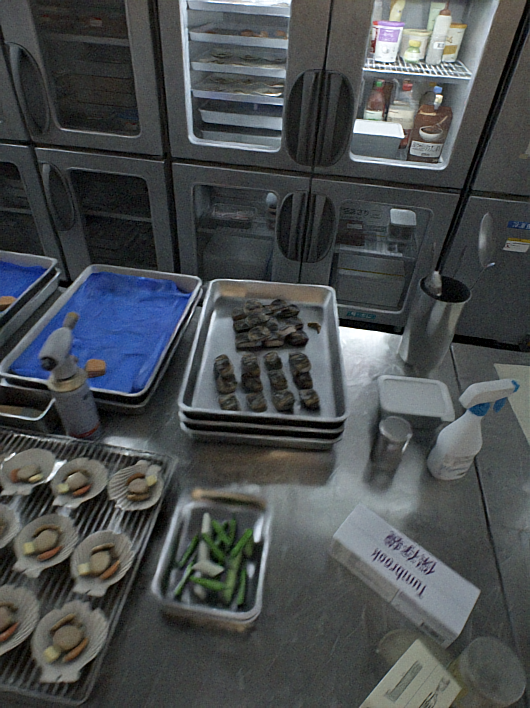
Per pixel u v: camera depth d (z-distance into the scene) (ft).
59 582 2.303
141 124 6.334
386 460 2.997
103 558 2.333
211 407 3.122
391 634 2.320
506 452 3.229
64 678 1.957
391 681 1.958
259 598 2.257
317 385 3.333
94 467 2.782
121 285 4.312
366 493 2.926
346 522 2.554
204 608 2.210
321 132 5.989
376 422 3.380
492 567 2.604
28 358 3.444
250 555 2.471
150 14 5.530
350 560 2.493
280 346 3.644
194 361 3.270
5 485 2.635
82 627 2.143
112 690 2.089
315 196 6.580
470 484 3.015
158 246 7.597
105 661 2.172
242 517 2.685
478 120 5.624
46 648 2.058
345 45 5.354
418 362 3.819
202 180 6.723
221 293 4.078
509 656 1.979
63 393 2.745
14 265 4.346
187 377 3.083
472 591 2.305
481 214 6.361
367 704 1.927
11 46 5.932
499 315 7.358
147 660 2.184
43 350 2.540
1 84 6.311
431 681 1.965
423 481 3.015
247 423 2.942
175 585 2.380
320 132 5.984
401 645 2.283
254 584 2.383
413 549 2.456
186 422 3.112
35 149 6.851
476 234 6.558
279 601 2.412
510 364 3.951
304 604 2.407
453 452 2.824
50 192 7.064
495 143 5.757
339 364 3.278
